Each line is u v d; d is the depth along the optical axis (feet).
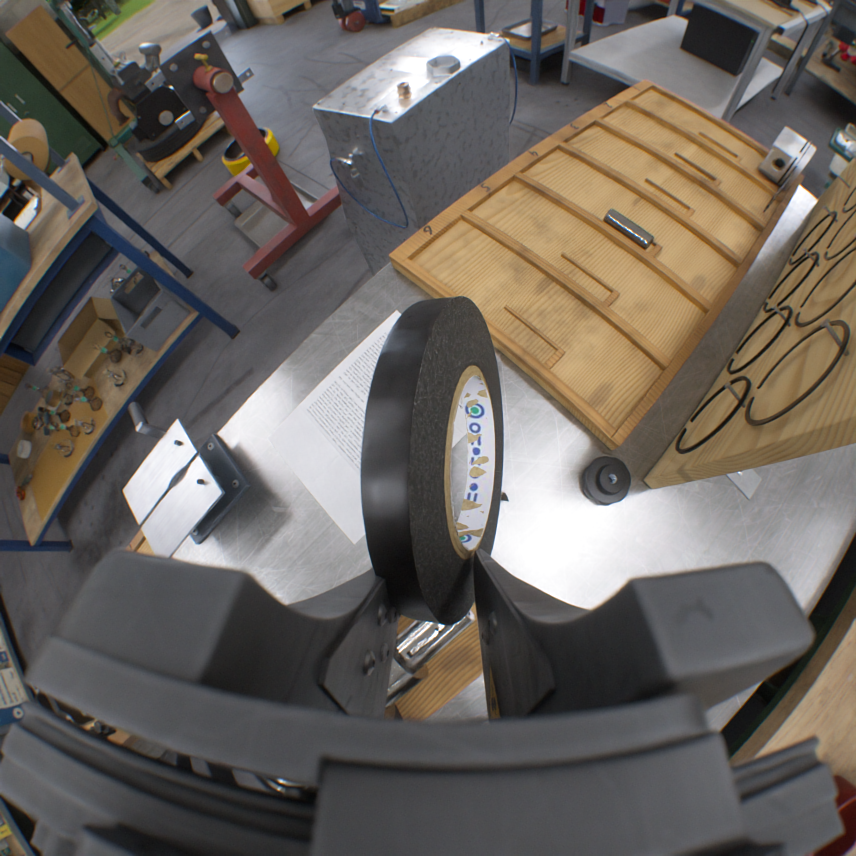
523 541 1.167
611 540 1.125
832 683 0.764
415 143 2.106
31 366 5.917
